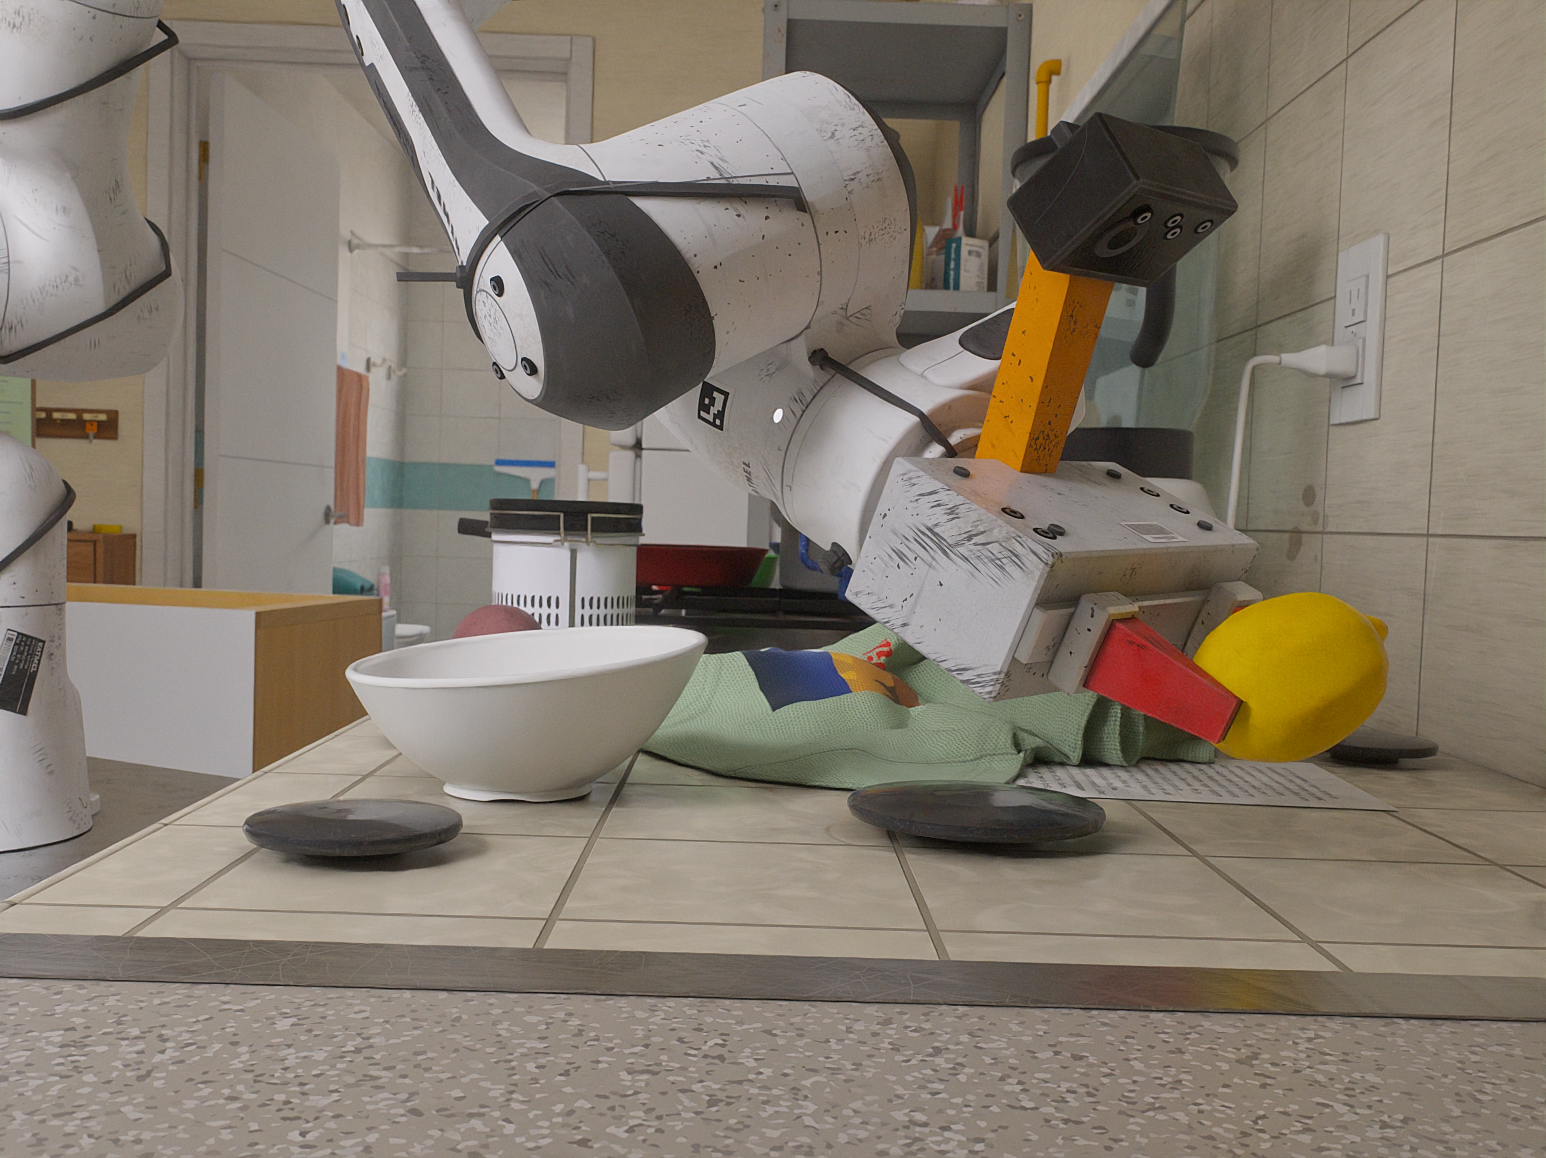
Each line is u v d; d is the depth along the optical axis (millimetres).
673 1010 356
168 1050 319
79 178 842
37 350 888
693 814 589
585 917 434
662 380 535
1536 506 743
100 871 468
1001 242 2255
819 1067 322
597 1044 331
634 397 535
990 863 521
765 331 563
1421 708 863
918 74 2597
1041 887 489
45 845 881
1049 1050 337
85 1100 291
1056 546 483
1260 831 594
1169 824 601
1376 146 954
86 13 789
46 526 885
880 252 578
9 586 869
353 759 689
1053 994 374
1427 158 879
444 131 546
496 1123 287
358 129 5495
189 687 1917
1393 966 413
